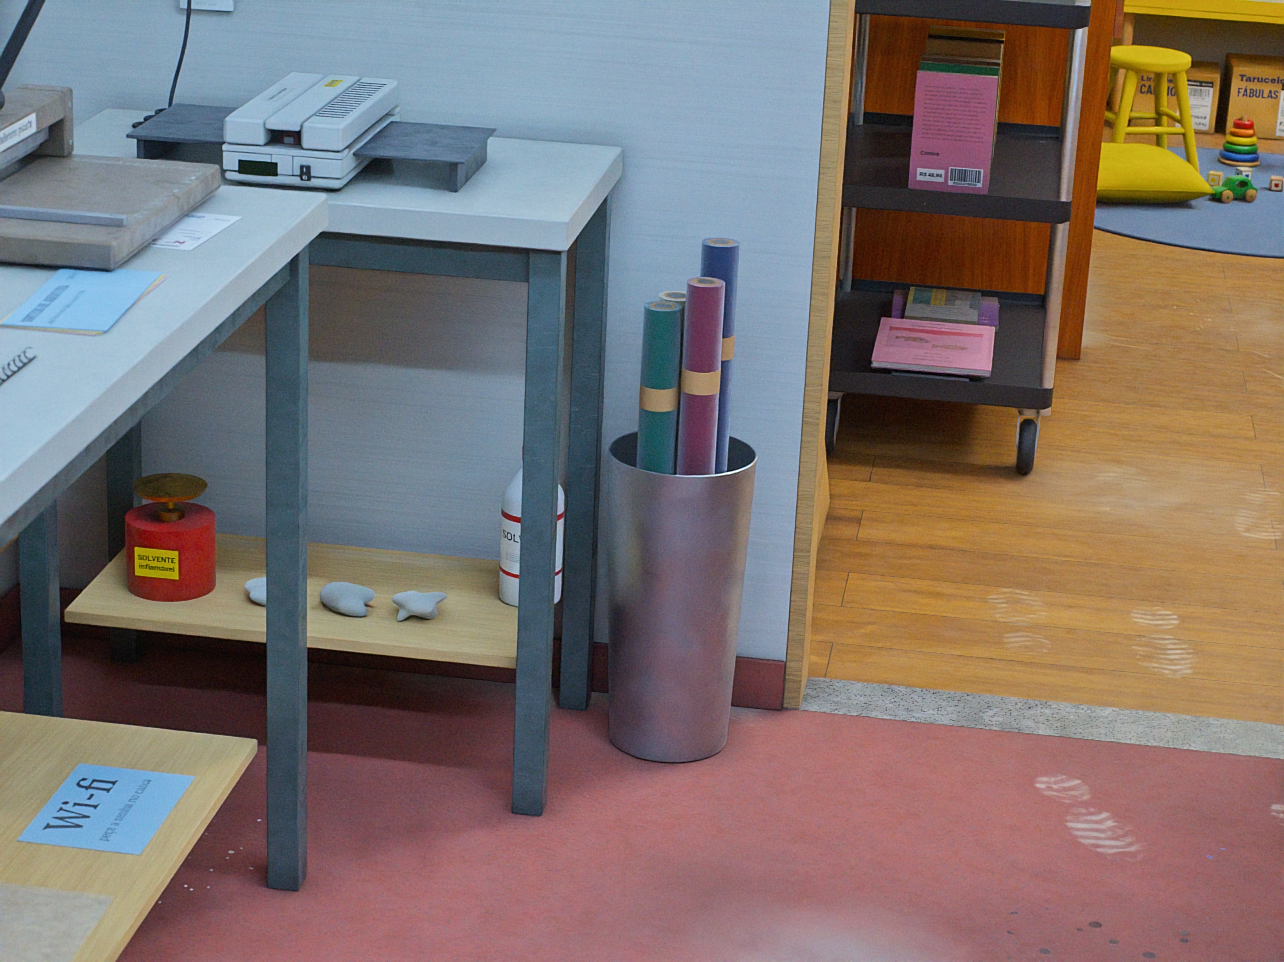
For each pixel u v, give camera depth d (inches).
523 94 143.62
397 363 149.64
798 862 135.40
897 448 197.00
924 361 191.77
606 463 149.72
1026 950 127.97
